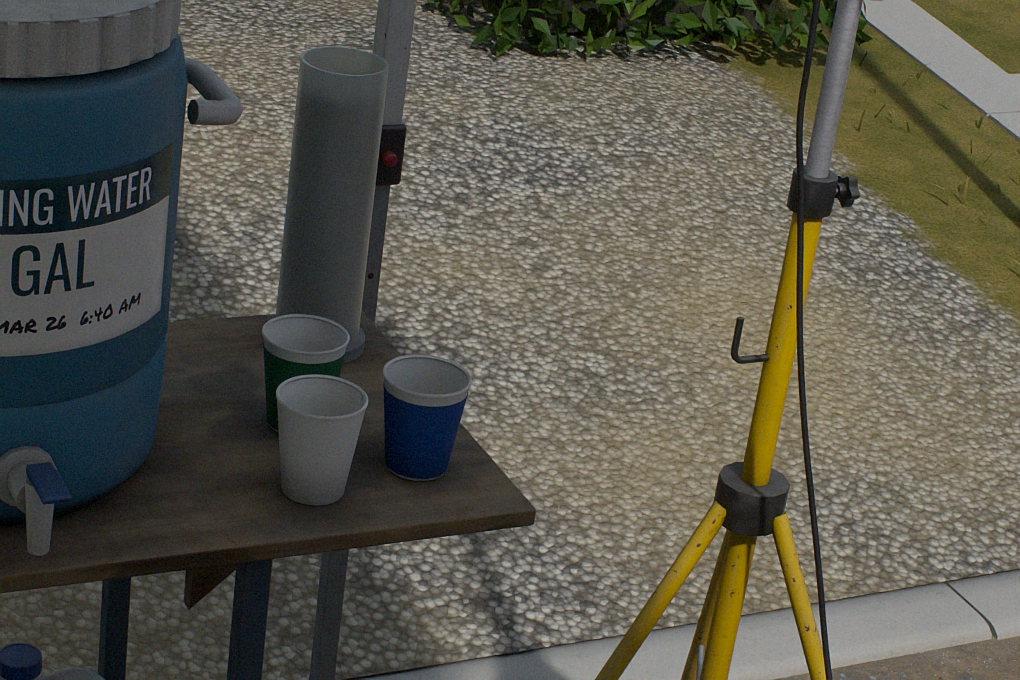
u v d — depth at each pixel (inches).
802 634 93.66
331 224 81.99
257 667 74.42
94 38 64.08
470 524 75.22
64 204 65.34
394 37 89.80
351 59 82.62
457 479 77.42
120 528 71.21
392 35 89.72
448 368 77.62
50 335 67.05
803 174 84.77
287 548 72.15
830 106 85.69
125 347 69.66
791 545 93.02
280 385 73.96
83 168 65.24
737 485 92.52
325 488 73.98
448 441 76.46
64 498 65.15
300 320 79.39
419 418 75.37
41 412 68.25
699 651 105.33
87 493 70.92
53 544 69.73
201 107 70.15
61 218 65.49
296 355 76.65
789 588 93.39
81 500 70.91
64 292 66.67
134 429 71.93
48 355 67.36
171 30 68.25
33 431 68.31
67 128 64.38
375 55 82.10
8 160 63.89
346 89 79.75
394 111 91.35
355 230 82.57
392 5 89.11
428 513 74.93
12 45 62.79
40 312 66.50
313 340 79.65
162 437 77.22
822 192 86.80
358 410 73.08
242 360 83.66
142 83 66.23
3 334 66.32
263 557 71.87
